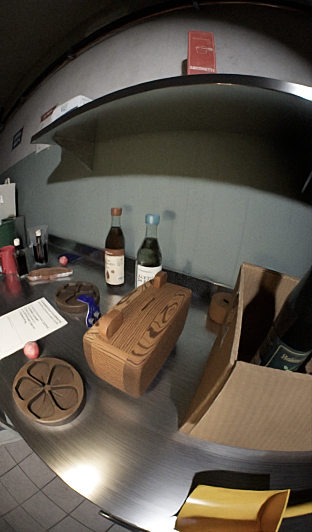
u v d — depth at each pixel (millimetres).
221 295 476
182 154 467
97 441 153
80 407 193
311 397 66
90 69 455
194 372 296
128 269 667
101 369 205
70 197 765
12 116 956
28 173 940
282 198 367
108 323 196
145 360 184
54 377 231
